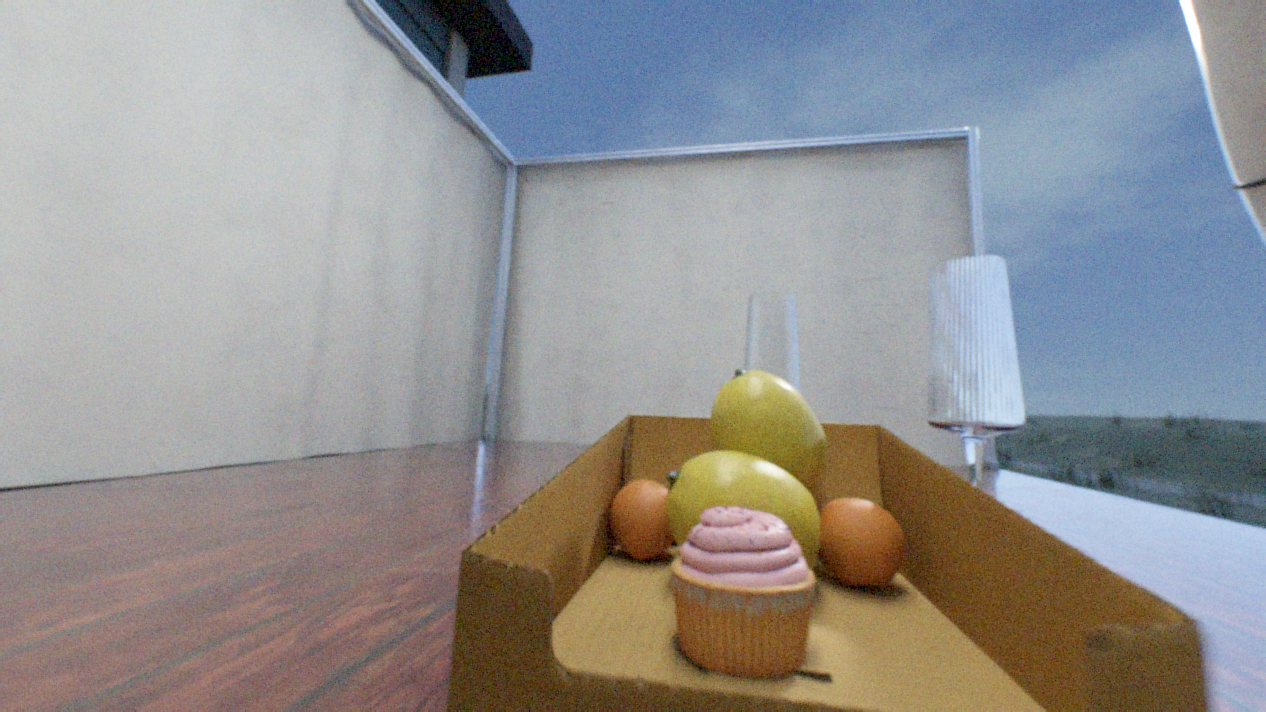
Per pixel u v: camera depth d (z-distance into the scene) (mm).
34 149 474
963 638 212
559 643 193
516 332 1332
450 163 1141
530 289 1339
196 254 608
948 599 231
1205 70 263
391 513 420
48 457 488
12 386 466
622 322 1274
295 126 744
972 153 1138
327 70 789
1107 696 111
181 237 590
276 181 721
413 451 919
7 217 456
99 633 197
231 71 649
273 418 714
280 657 184
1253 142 245
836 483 338
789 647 172
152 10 559
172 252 581
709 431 363
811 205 1227
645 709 127
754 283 1230
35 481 480
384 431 942
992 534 194
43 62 478
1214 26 247
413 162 1005
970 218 1131
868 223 1203
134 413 549
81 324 508
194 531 343
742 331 1209
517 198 1403
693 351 1233
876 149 1224
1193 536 457
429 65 1000
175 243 584
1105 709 111
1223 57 247
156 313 567
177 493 466
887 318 1164
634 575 274
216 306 637
